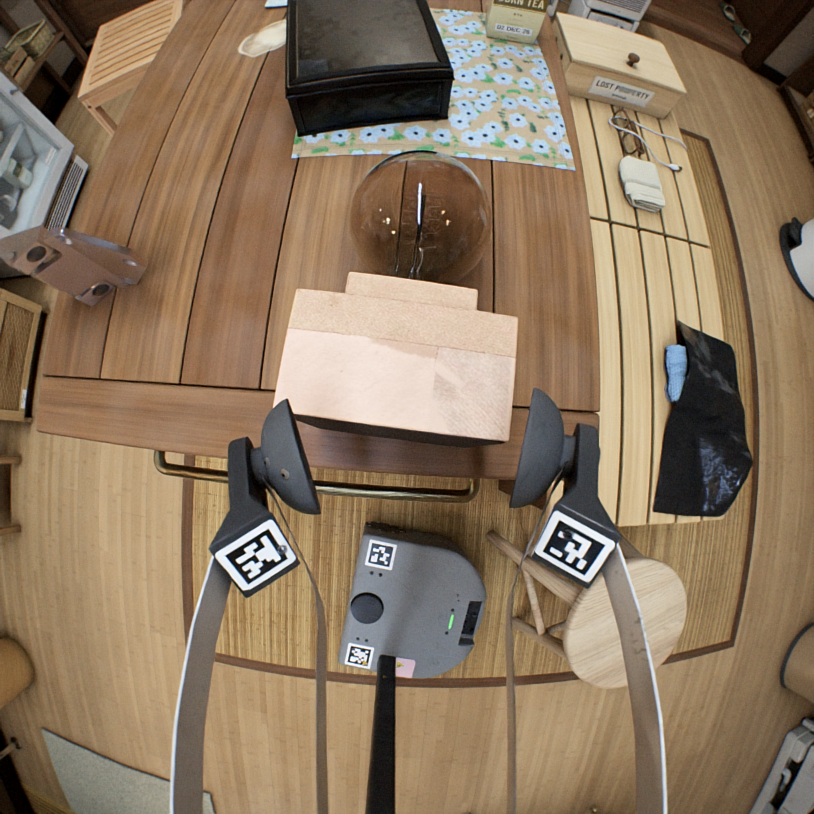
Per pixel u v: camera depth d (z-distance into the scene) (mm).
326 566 969
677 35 1266
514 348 179
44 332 1019
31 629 899
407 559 821
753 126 1204
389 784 402
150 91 319
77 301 290
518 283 298
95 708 877
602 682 541
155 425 279
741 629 956
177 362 285
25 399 935
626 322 610
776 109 1241
